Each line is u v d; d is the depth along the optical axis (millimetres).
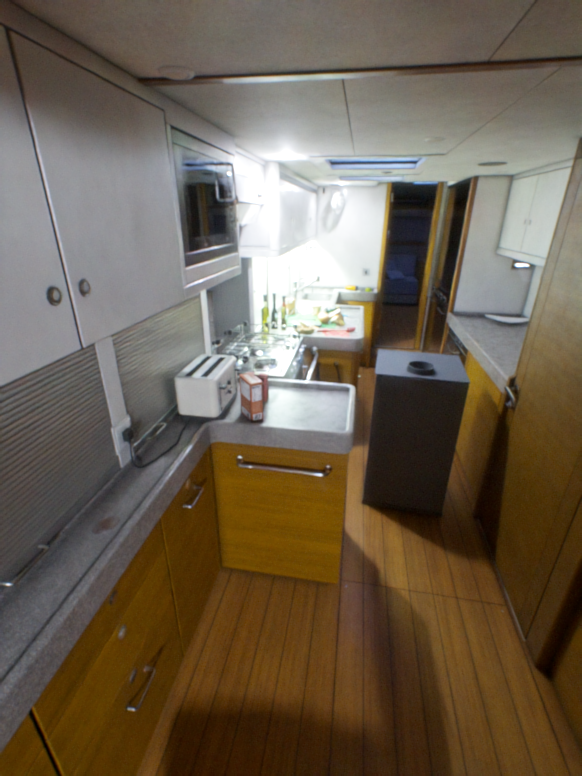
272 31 696
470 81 947
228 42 742
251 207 2226
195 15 644
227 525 1900
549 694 1569
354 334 2979
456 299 3537
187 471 1446
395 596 1953
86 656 963
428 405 2192
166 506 1296
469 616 1862
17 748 773
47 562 1018
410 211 7158
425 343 4709
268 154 2113
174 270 1202
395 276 7160
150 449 1503
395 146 1837
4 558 913
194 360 1809
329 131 1517
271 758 1375
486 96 1065
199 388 1613
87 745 999
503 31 693
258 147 1895
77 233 784
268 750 1395
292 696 1548
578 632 1459
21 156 647
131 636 1169
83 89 773
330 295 4492
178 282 1234
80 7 627
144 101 981
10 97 621
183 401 1653
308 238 4023
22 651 814
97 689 1021
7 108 617
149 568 1245
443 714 1500
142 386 1448
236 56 807
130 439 1325
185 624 1589
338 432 1575
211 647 1718
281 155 2144
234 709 1507
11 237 639
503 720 1487
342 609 1886
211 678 1605
